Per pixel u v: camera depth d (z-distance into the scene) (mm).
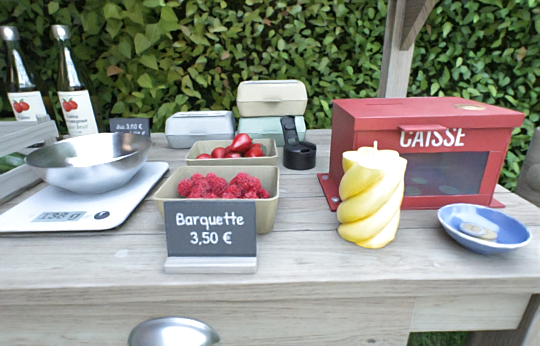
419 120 349
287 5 1079
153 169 519
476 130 362
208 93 1177
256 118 656
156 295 290
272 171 424
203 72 1157
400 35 691
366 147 351
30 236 368
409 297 308
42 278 296
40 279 294
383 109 389
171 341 303
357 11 982
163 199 334
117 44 1030
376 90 1230
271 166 423
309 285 287
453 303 338
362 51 1137
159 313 314
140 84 997
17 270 307
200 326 318
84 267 310
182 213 297
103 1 918
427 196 396
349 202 324
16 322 317
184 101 1057
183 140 667
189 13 993
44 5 946
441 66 1155
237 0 1116
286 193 460
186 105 1160
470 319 348
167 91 1162
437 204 401
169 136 660
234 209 294
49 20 1052
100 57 1055
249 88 627
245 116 652
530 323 338
